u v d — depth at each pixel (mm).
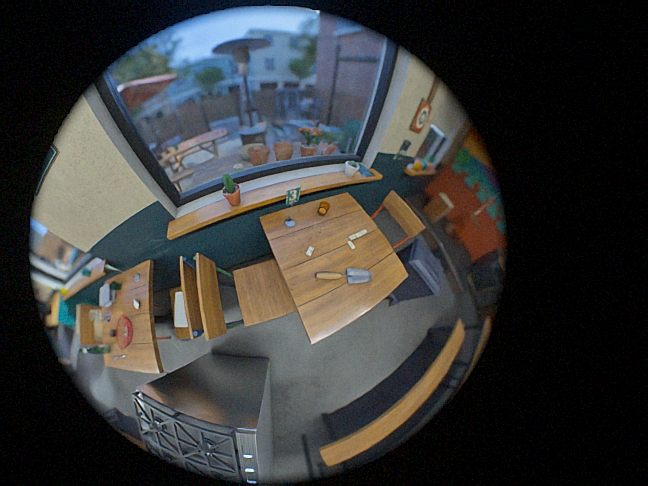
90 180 196
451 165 807
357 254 582
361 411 499
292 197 528
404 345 760
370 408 490
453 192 984
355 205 739
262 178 674
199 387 408
